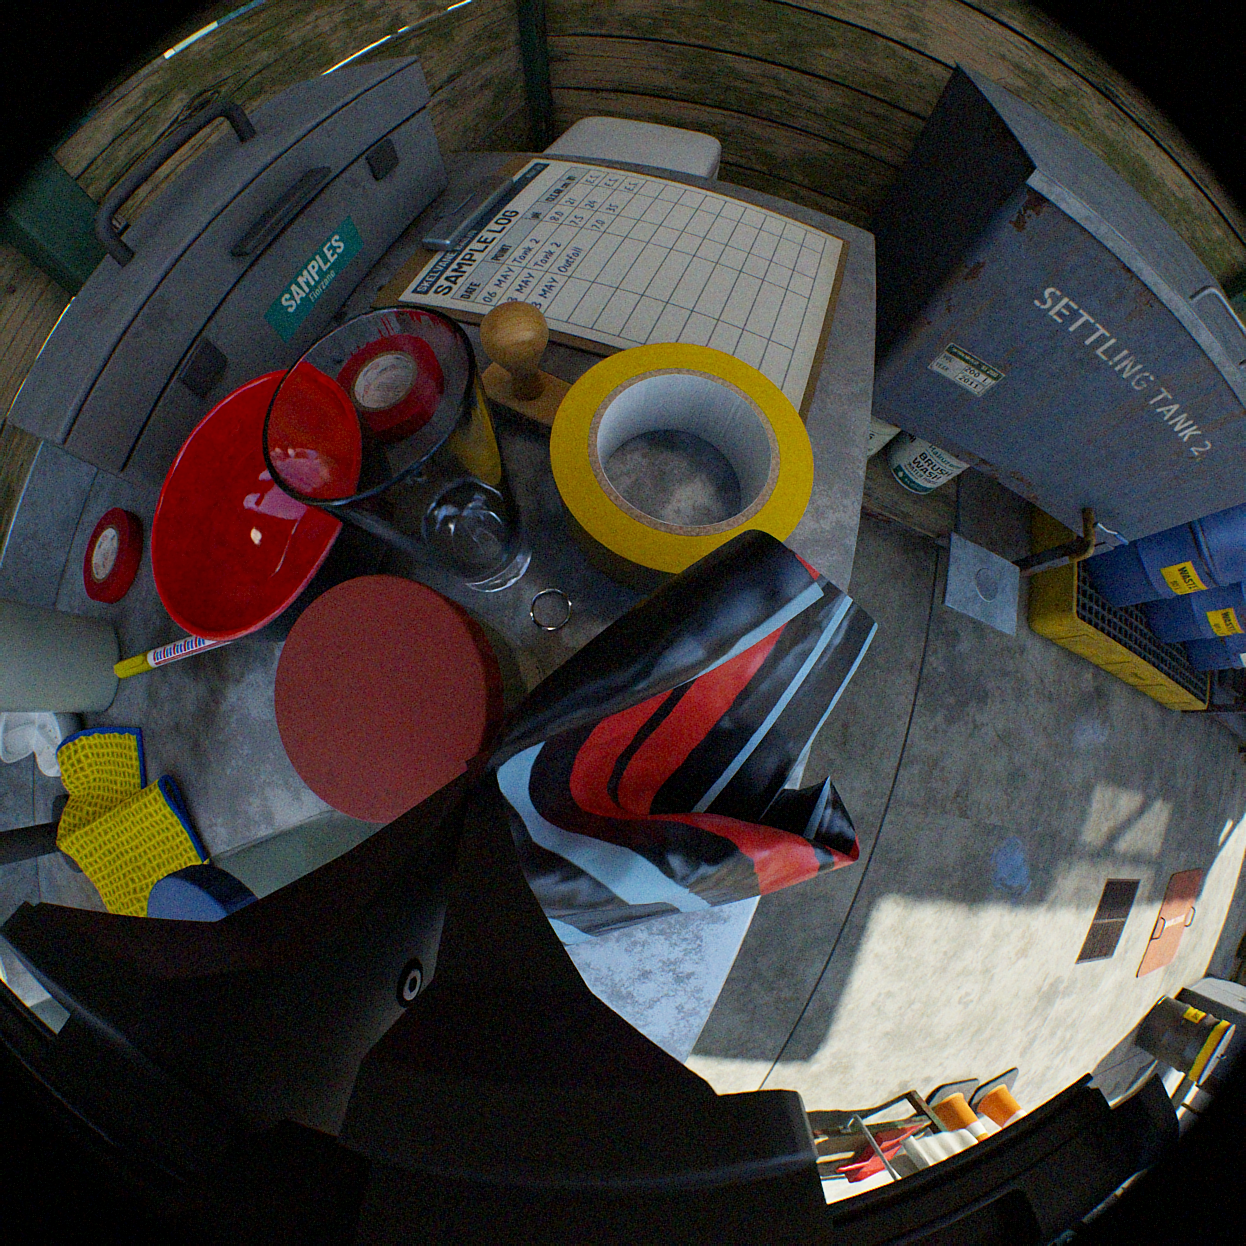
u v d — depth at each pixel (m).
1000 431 0.594
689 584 0.079
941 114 0.344
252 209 0.136
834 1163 0.761
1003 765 1.111
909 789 1.100
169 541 0.158
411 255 0.253
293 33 0.146
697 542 0.181
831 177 0.690
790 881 0.157
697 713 0.157
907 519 1.030
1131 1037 0.921
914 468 0.963
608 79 0.569
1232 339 0.194
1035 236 0.264
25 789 0.187
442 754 0.106
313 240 0.189
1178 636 0.871
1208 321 0.185
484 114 0.540
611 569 0.209
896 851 1.078
